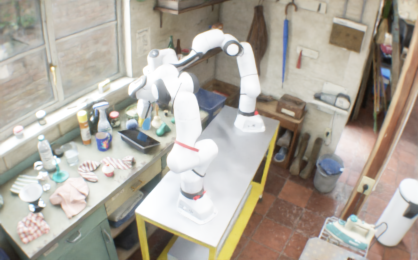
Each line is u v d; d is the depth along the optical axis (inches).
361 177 63.97
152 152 77.02
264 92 129.63
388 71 193.41
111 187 65.96
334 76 109.30
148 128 84.49
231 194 66.82
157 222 59.52
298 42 111.23
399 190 87.81
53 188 63.75
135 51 89.99
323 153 126.69
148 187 90.08
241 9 117.55
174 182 68.81
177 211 61.48
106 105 75.21
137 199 83.96
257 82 79.00
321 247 56.43
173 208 62.49
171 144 80.39
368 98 190.99
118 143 79.04
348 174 127.09
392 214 89.73
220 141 82.58
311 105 120.14
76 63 145.52
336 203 112.48
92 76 158.55
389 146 56.96
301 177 123.17
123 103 92.53
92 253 67.76
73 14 132.14
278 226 102.86
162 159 81.08
